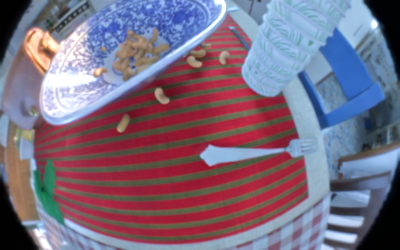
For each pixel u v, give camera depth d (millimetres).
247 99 171
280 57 104
